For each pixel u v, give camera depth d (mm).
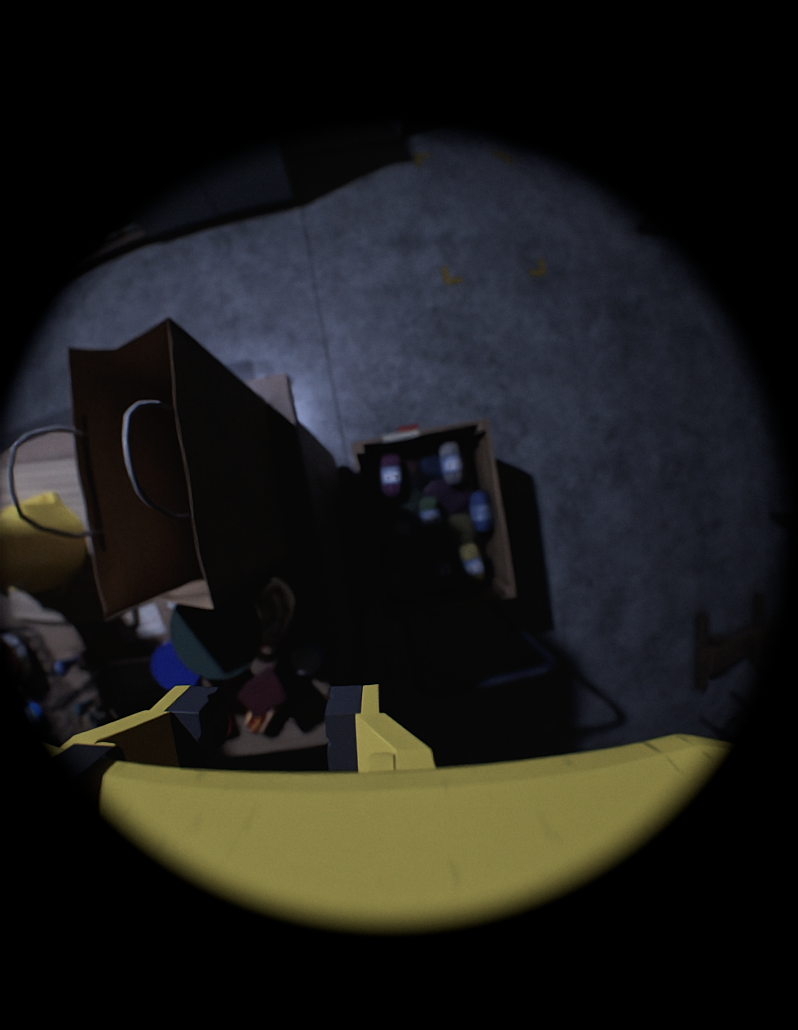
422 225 1410
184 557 460
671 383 1505
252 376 1437
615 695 1617
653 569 1572
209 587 306
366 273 1420
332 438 1470
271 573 521
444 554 1159
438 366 1463
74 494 567
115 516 328
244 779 55
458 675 1574
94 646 602
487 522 1160
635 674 1612
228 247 1385
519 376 1479
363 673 1557
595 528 1544
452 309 1445
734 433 1537
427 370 1463
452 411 1480
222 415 387
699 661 1592
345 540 1209
